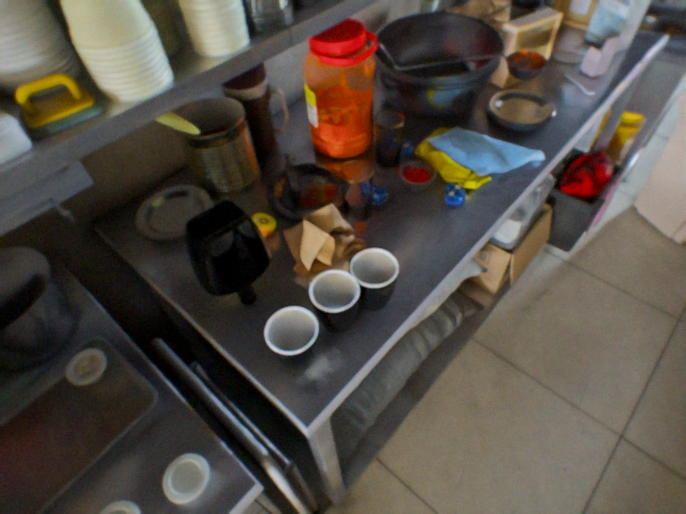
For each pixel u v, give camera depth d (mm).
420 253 888
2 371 765
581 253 1940
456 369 1624
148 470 649
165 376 1483
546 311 1762
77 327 815
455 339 1564
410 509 1343
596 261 1908
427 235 918
